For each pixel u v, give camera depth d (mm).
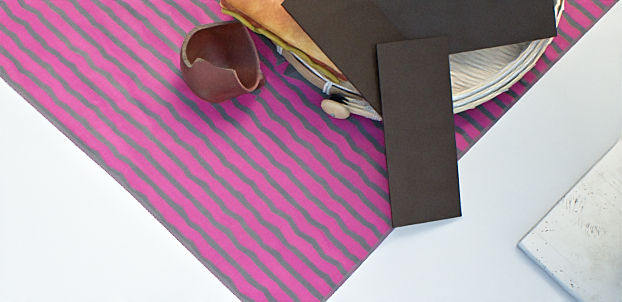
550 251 1041
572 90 1084
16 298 1058
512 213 1061
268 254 1058
